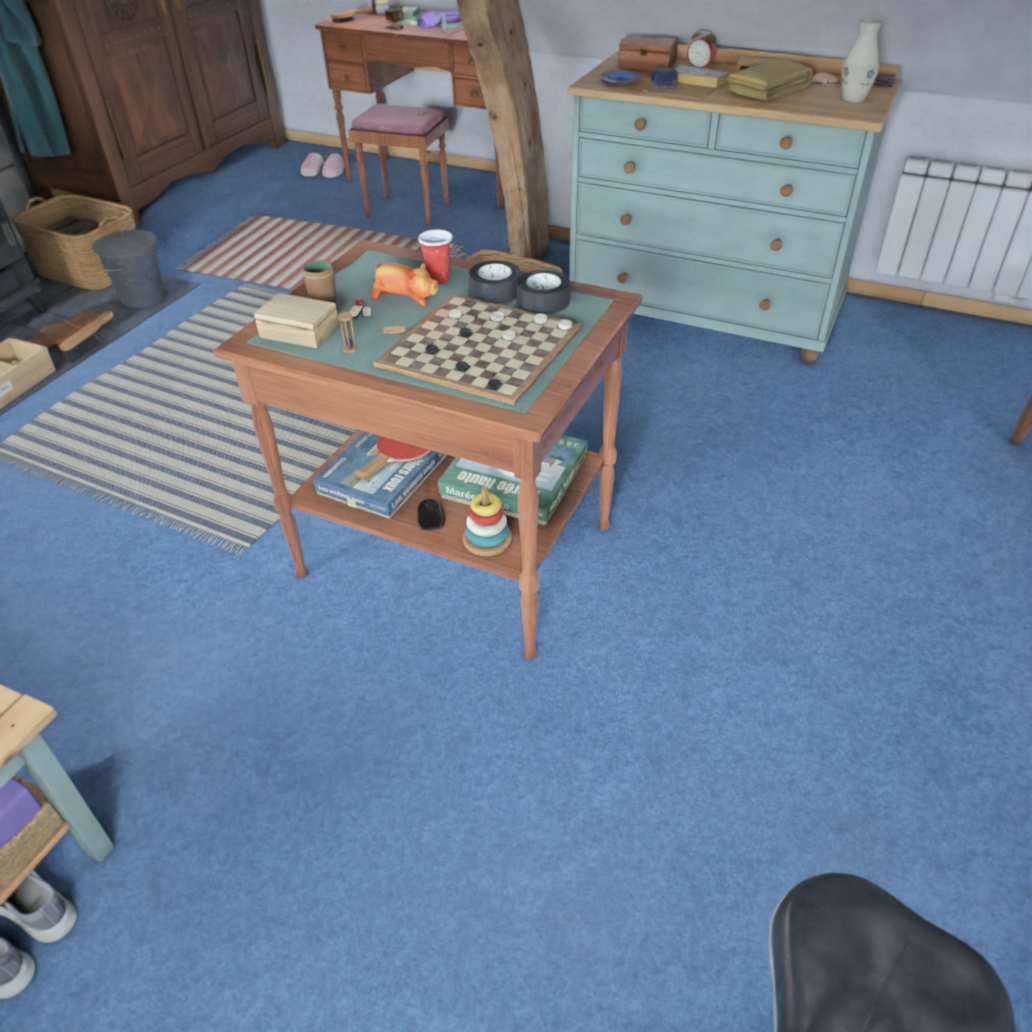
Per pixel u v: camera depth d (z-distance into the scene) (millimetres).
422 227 4176
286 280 3782
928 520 2577
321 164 4772
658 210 3089
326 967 1676
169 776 1991
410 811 1915
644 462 2807
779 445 2859
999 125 3043
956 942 742
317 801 1937
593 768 1985
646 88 2900
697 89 2881
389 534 2184
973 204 3158
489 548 2120
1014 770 1959
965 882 1773
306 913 1753
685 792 1935
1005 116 3020
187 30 4224
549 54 3551
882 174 3298
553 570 2455
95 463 2850
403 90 4627
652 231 3147
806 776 1959
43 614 2370
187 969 1678
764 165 2839
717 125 2829
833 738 2030
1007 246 3198
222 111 4579
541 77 3622
